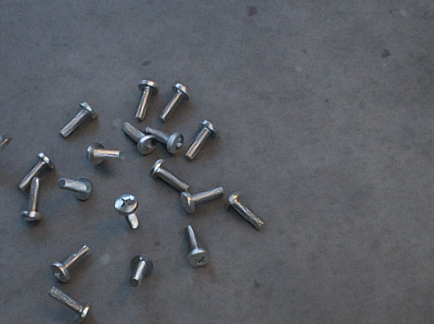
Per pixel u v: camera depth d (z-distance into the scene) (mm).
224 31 584
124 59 578
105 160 548
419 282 507
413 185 532
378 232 521
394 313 500
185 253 521
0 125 561
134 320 505
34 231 530
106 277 516
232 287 511
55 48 584
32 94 570
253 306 505
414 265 512
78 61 579
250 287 510
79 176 544
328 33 580
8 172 547
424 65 567
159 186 539
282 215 528
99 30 588
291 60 572
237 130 553
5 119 563
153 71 573
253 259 517
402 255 514
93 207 535
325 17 585
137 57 578
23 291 515
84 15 594
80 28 590
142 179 542
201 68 573
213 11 591
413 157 540
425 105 555
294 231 523
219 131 553
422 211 525
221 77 569
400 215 525
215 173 541
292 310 504
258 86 565
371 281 509
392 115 553
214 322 503
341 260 515
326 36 579
